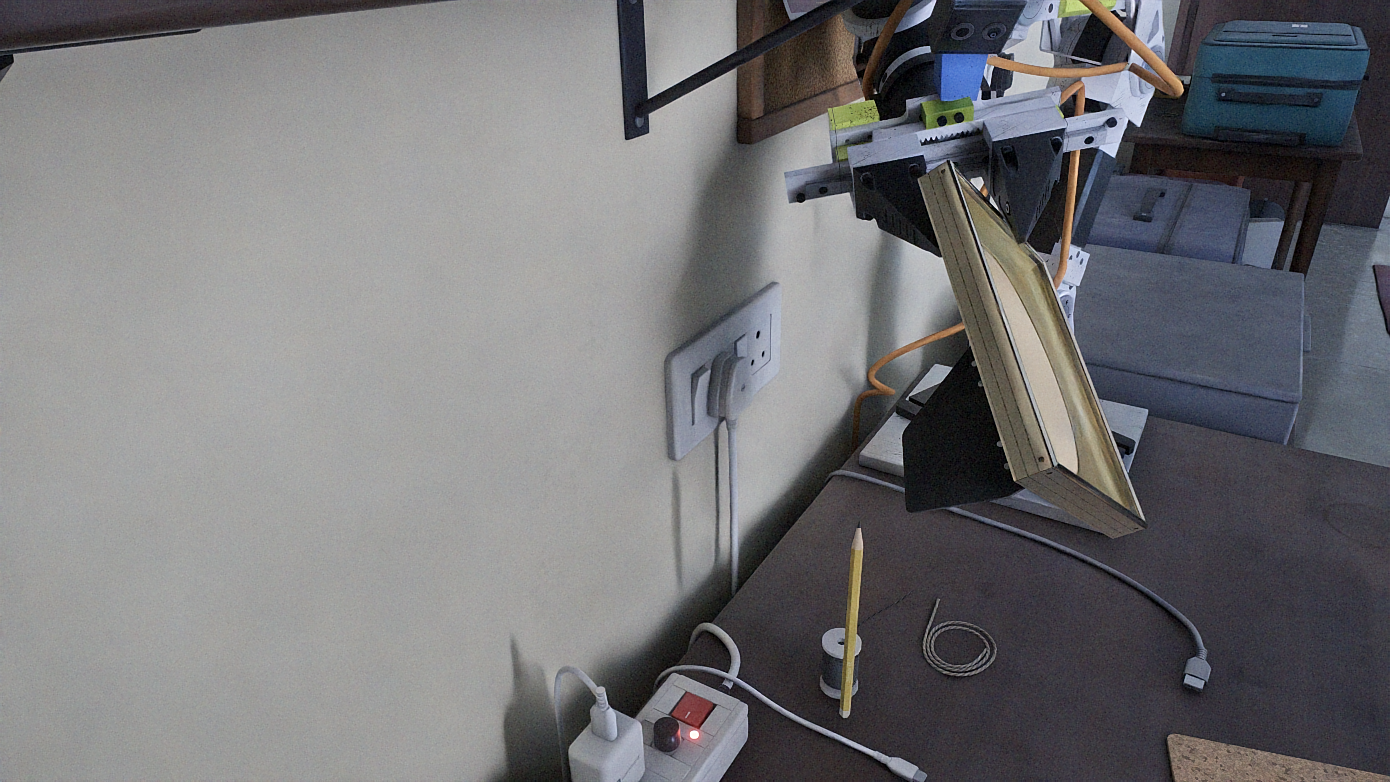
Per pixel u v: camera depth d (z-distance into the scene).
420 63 0.403
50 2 0.067
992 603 0.731
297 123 0.358
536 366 0.524
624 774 0.521
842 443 1.046
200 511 0.360
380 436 0.433
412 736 0.503
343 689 0.450
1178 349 1.075
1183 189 1.804
